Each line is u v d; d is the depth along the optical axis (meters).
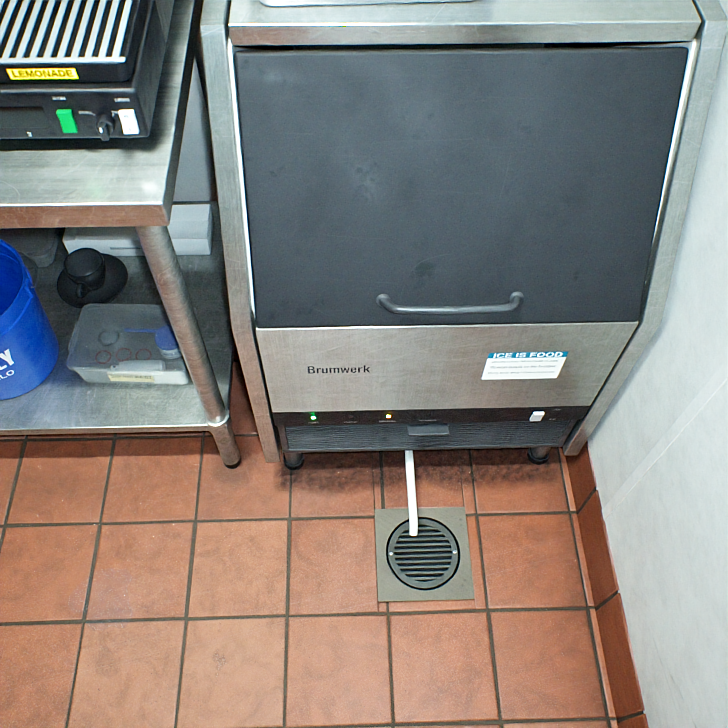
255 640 1.448
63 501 1.599
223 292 1.625
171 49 1.003
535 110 0.956
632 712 1.296
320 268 1.050
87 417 1.455
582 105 0.954
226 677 1.411
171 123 0.923
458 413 1.348
